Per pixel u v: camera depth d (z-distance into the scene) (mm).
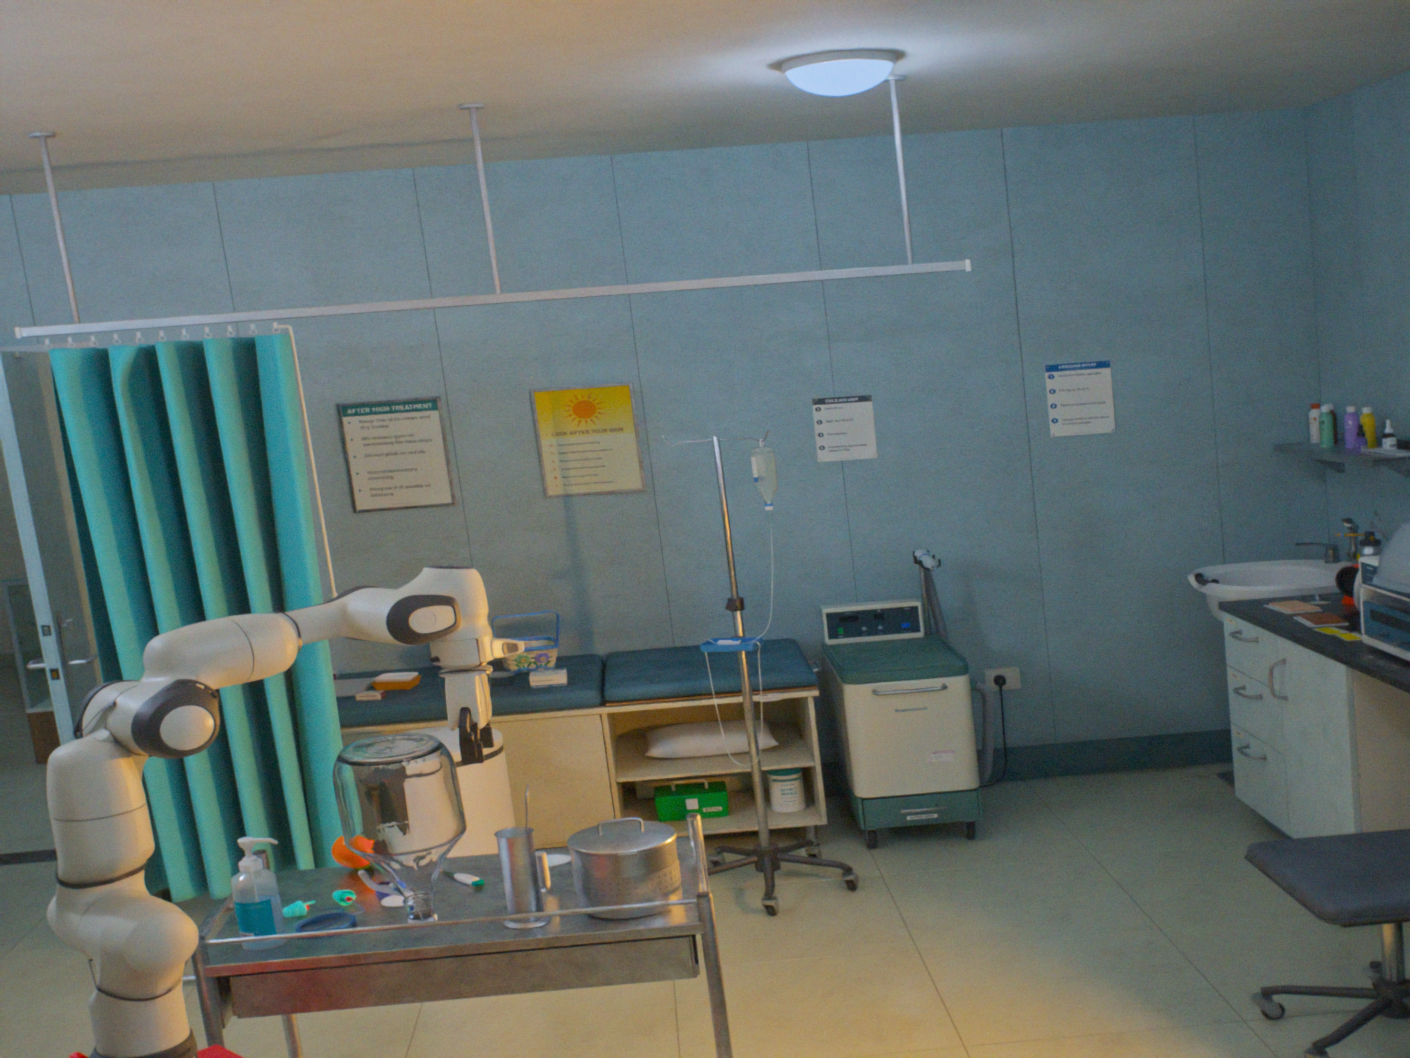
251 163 4898
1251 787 4908
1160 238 5464
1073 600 5654
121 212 5269
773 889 4565
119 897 2094
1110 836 5051
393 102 3952
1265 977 3913
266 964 2508
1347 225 5211
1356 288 5206
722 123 4768
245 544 4111
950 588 5623
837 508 5556
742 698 4710
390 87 3736
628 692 4976
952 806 5022
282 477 4152
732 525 5546
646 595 5570
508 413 5443
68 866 2060
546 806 5034
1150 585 5661
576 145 5031
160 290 5316
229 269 5317
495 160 5264
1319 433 5278
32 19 2791
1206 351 5536
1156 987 3901
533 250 5359
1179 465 5596
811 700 5041
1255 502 5632
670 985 4129
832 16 3277
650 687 4982
